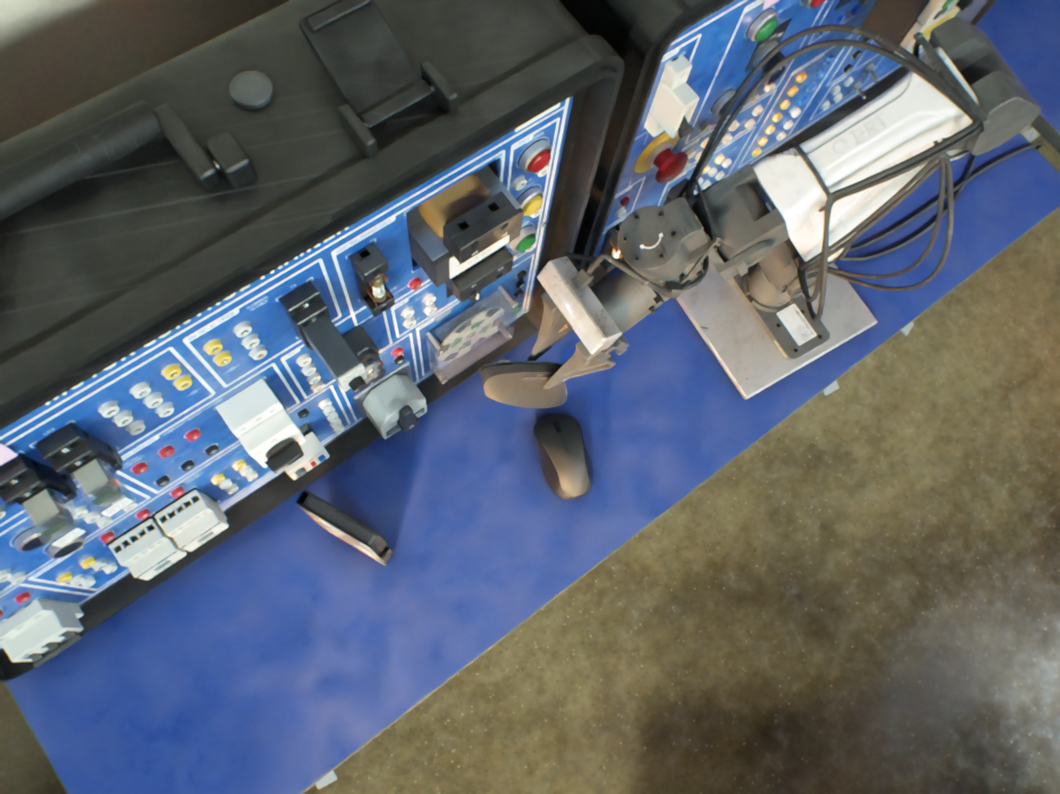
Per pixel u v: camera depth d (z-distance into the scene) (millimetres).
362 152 518
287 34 543
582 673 1630
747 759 1609
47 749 843
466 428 985
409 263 670
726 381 1034
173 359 559
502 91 537
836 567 1741
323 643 898
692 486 989
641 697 1627
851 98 1132
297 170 513
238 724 866
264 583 911
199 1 755
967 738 1659
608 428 1001
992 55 718
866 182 690
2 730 1509
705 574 1712
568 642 1646
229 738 861
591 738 1595
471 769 1560
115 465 589
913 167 678
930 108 676
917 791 1620
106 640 879
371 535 772
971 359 1920
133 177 502
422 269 659
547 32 562
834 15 820
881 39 682
